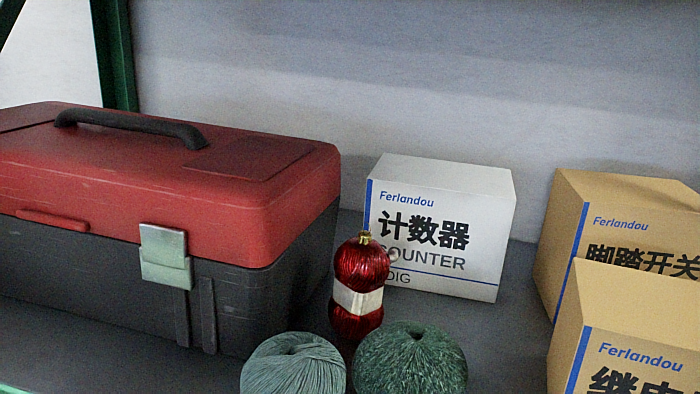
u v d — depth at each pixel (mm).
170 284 390
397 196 503
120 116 463
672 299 355
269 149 459
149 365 400
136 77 762
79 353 407
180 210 370
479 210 490
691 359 305
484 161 660
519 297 540
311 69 681
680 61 559
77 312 448
